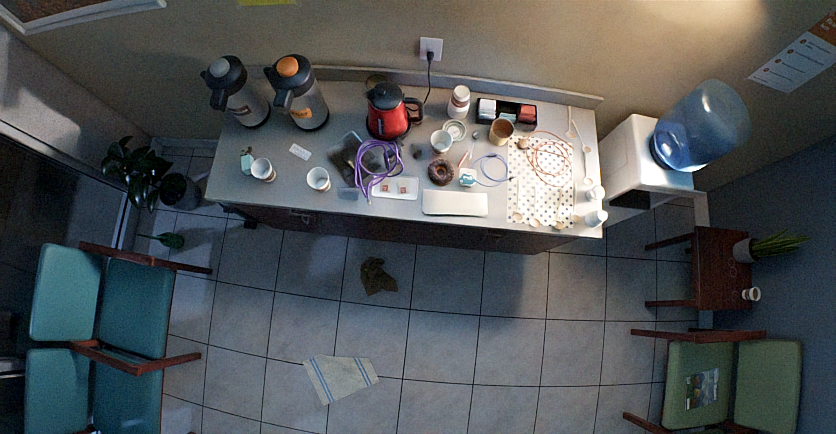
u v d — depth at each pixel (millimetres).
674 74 1087
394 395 1974
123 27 1108
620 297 2087
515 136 1383
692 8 783
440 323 2078
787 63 822
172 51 1288
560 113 1410
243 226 2194
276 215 1677
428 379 1996
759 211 1599
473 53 1220
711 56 938
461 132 1379
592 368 1981
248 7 1054
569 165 1346
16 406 1853
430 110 1415
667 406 1514
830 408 889
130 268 1705
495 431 1904
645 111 1365
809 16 617
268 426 1920
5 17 898
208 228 2238
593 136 1384
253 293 2131
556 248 2178
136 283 1684
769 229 1509
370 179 1346
